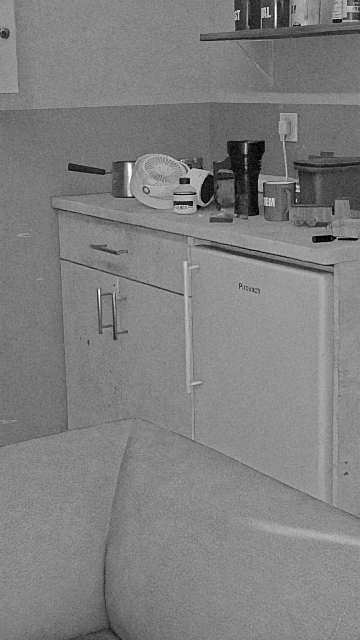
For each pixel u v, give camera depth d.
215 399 2.777
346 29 2.740
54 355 3.548
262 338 2.560
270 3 3.101
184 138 3.658
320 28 2.825
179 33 3.581
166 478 1.571
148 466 1.621
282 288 2.466
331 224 2.491
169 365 2.957
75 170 3.327
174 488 1.543
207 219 2.813
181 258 2.829
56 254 3.490
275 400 2.548
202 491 1.510
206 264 2.729
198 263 2.761
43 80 3.366
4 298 3.424
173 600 1.448
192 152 3.684
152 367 3.042
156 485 1.571
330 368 2.395
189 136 3.667
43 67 3.359
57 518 1.576
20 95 3.337
